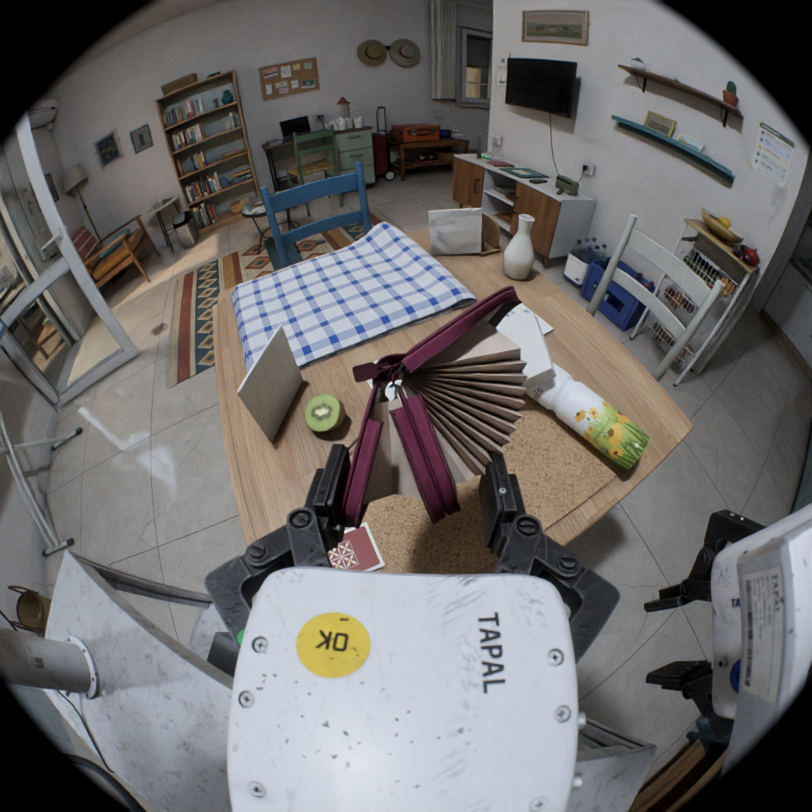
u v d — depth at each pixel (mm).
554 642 70
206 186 2386
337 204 2812
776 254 1456
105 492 1153
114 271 1995
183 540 1059
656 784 292
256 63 1661
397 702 57
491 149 2217
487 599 84
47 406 1327
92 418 1420
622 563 968
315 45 1727
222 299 672
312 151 2161
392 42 1943
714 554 112
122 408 1452
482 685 61
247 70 1688
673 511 1053
